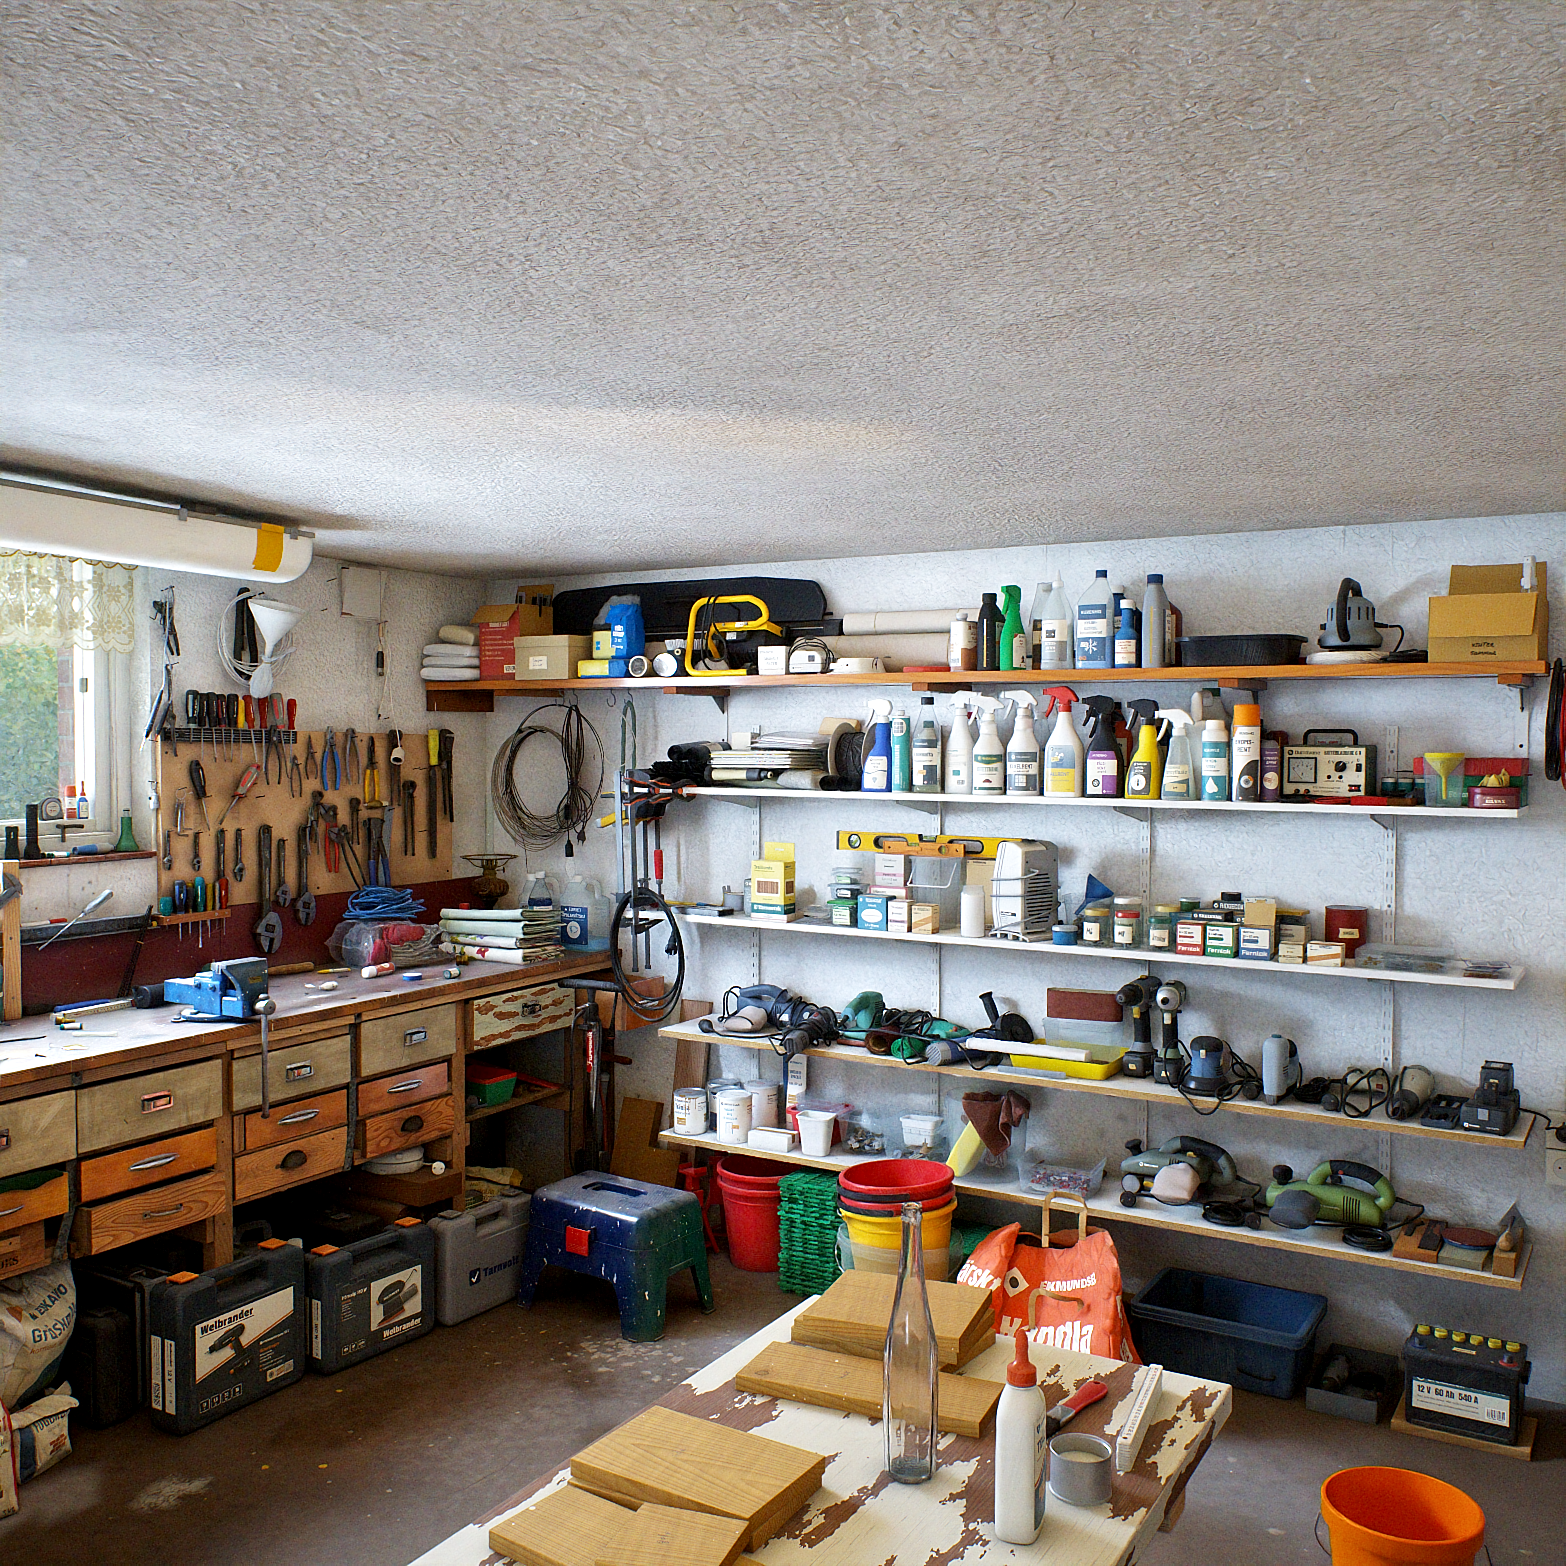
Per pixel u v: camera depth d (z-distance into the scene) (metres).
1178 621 3.856
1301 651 3.848
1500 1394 3.340
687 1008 4.843
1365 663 3.542
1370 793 3.668
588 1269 4.039
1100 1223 4.173
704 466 2.989
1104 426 2.557
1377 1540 2.486
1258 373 2.174
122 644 4.101
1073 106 1.246
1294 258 1.645
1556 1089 3.575
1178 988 3.869
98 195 1.460
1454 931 3.681
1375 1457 3.322
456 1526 3.024
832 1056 4.239
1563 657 3.540
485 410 2.484
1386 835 3.744
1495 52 1.143
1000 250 1.621
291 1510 3.083
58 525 3.354
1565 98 1.226
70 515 3.373
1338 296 1.788
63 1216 3.326
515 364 2.138
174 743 4.158
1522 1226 3.572
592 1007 4.619
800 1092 4.591
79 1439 3.388
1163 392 2.299
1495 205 1.476
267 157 1.362
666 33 1.117
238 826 4.366
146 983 4.116
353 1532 3.000
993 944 4.007
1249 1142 3.954
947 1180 3.822
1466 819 3.660
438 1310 4.034
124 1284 3.548
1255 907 3.744
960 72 1.182
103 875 4.022
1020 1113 3.997
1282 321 1.898
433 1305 3.992
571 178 1.412
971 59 1.159
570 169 1.389
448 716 5.124
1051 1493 1.696
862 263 1.667
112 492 3.613
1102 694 4.124
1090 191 1.442
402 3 1.072
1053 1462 1.693
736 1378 1.961
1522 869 3.599
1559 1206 3.579
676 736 4.865
